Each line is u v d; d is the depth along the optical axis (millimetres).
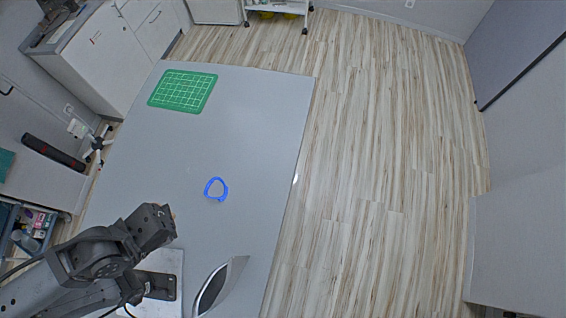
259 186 655
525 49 1141
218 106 754
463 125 1677
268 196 645
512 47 1275
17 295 185
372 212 1454
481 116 1711
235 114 740
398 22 2105
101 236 260
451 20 1849
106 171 680
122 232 300
